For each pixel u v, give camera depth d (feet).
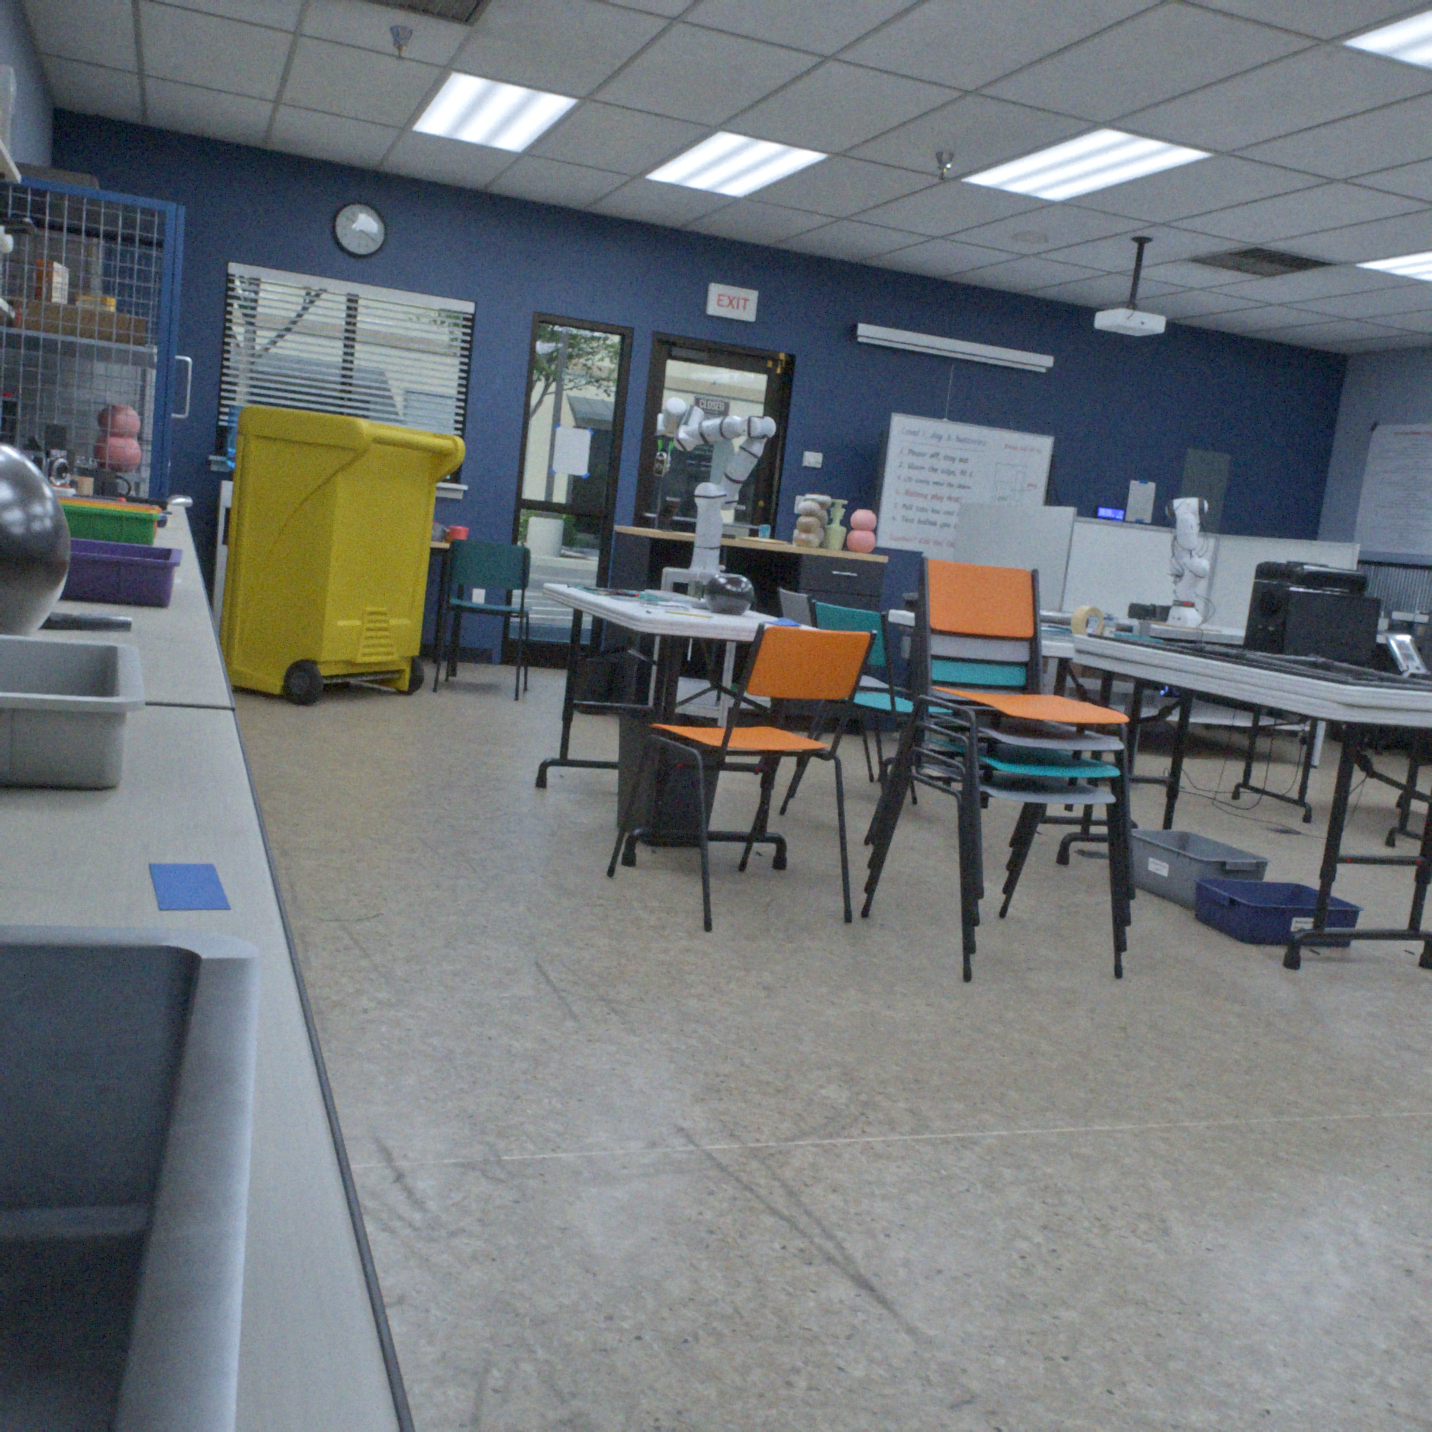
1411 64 15.927
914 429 30.148
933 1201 7.571
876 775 21.062
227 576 21.838
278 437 21.274
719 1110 8.418
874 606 24.726
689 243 29.473
